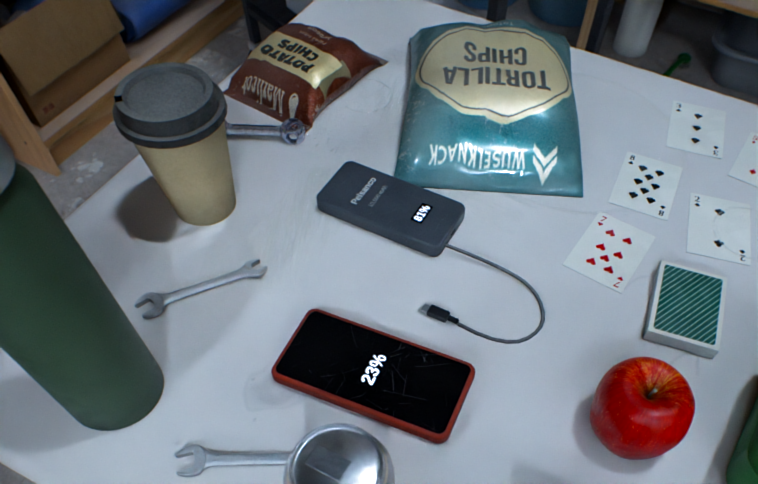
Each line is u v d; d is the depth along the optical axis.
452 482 0.471
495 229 0.607
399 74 0.730
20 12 1.524
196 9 1.912
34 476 0.467
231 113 0.683
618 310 0.561
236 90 0.702
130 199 0.611
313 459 0.348
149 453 0.474
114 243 0.581
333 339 0.519
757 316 0.563
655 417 0.433
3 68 1.477
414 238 0.576
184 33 1.850
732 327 0.556
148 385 0.473
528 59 0.649
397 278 0.571
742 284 0.582
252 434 0.486
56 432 0.481
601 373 0.526
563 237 0.605
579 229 0.611
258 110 0.687
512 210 0.621
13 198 0.314
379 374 0.503
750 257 0.599
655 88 0.733
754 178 0.657
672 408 0.436
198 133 0.498
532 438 0.492
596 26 1.374
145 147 0.506
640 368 0.453
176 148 0.504
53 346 0.380
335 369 0.504
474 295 0.564
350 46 0.694
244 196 0.618
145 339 0.527
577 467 0.481
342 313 0.549
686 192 0.643
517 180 0.636
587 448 0.489
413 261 0.582
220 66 1.932
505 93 0.615
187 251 0.579
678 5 2.207
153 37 1.830
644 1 1.882
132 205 0.607
